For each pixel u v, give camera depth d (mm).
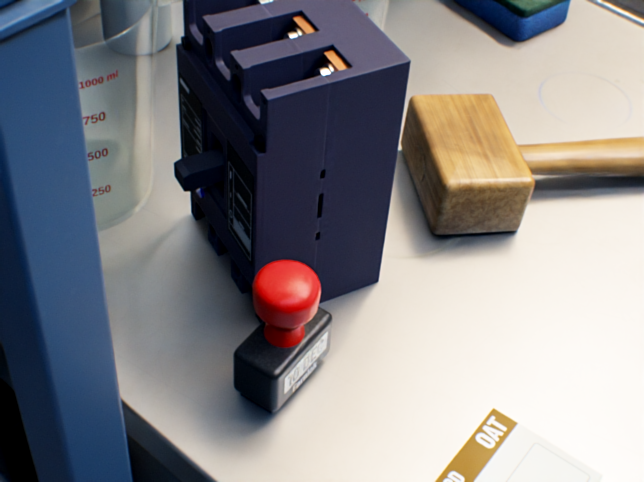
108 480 490
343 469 533
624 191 705
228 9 558
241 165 527
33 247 360
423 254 648
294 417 554
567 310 622
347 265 601
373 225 588
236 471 527
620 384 584
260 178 515
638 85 797
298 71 518
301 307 509
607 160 686
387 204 581
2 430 1035
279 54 508
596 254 659
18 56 309
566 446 551
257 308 518
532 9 807
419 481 530
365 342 594
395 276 633
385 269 637
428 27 834
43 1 305
